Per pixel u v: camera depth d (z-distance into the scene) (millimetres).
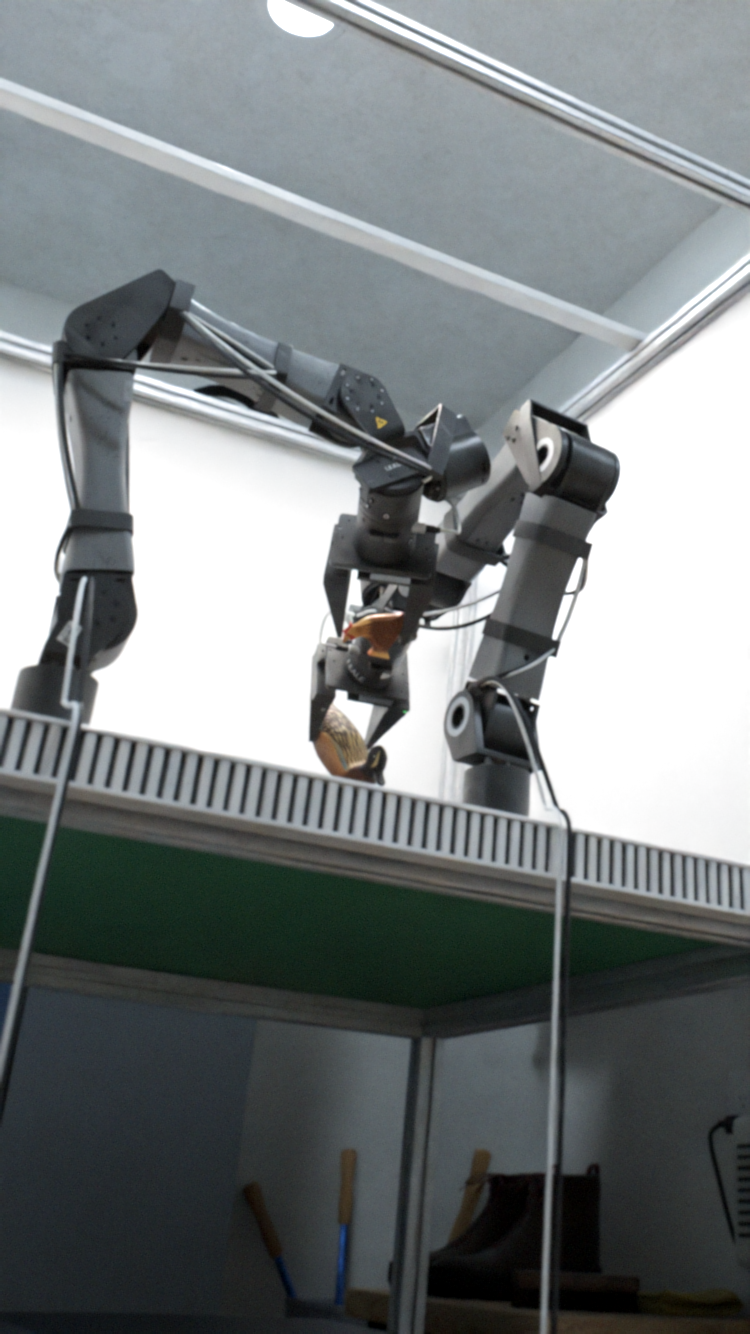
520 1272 1774
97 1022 2077
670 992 1480
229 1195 2056
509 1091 2585
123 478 1180
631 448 2007
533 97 1561
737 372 1818
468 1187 2466
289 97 2687
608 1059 2337
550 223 2974
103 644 1097
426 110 2697
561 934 1425
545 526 1315
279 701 2080
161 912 1436
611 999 1557
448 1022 1864
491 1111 2620
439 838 1060
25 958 841
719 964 1426
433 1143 1857
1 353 2089
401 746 2152
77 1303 1897
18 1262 1885
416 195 2918
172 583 2077
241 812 990
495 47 2546
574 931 1408
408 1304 1745
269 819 994
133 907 1422
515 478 1398
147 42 2583
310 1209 2680
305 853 1038
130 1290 1935
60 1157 1968
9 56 2632
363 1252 2690
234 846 1015
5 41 2599
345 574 1348
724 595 1687
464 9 2472
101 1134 2009
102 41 2587
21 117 2777
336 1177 2732
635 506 1944
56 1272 1901
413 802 1063
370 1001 1902
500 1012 1756
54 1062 2022
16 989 829
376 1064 2875
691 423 1881
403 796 1057
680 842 1613
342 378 1322
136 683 1980
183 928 1507
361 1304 2029
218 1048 2146
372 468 1294
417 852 1042
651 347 1987
